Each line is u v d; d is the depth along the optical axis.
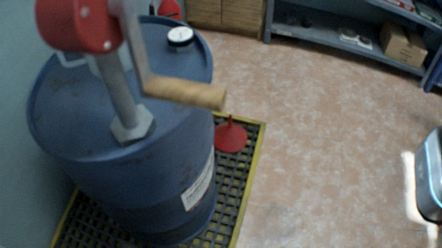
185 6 1.607
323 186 1.090
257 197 1.075
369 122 1.288
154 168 0.425
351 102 1.372
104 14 0.212
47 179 0.779
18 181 0.636
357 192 1.060
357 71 1.527
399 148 1.182
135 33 0.242
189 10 1.624
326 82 1.462
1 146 0.556
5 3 0.453
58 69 0.498
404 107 1.350
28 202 0.686
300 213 1.024
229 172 1.005
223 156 1.026
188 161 0.491
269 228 0.994
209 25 1.734
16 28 0.523
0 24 0.462
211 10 1.583
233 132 1.011
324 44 1.682
